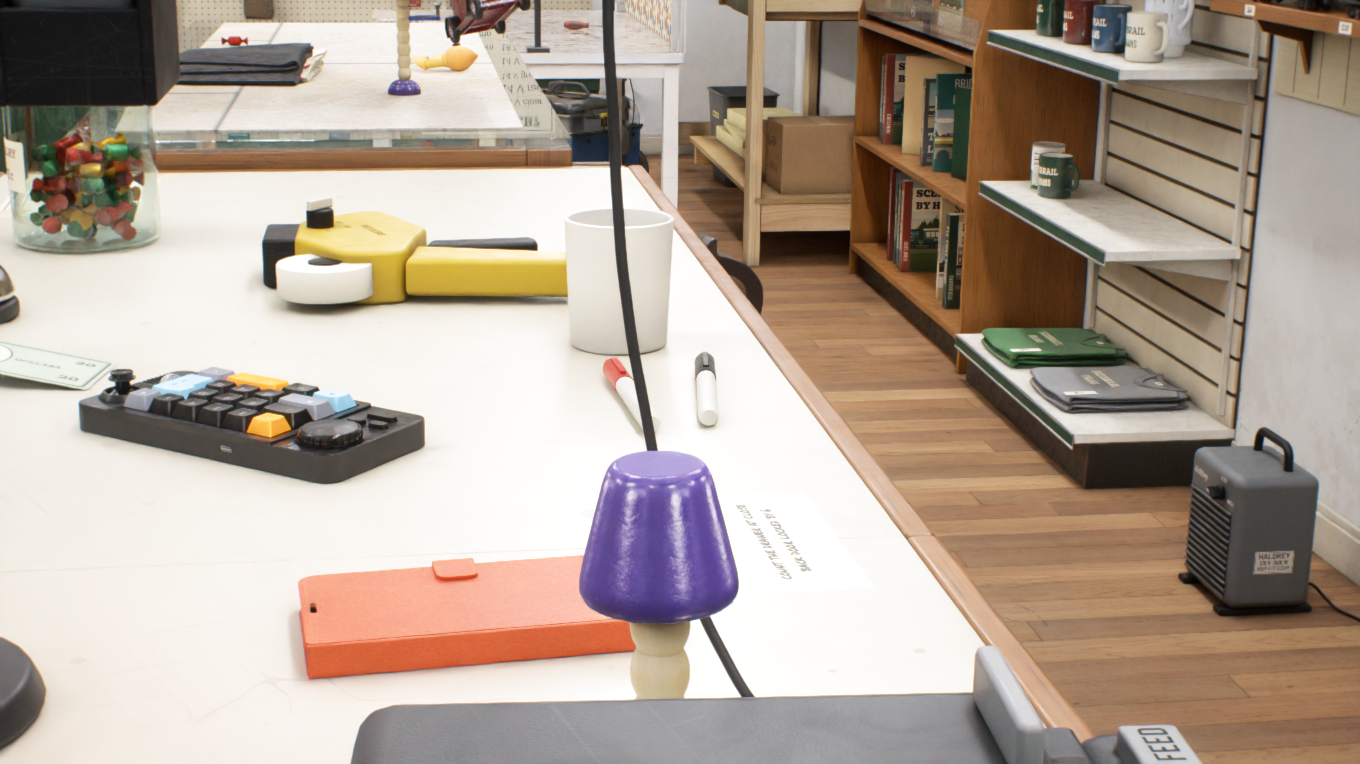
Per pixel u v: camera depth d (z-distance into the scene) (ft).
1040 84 15.000
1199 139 13.144
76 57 2.130
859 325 17.130
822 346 16.373
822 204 19.448
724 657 2.305
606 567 1.728
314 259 4.670
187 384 3.679
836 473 3.464
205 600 2.841
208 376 3.752
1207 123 13.010
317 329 4.451
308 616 2.658
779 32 26.451
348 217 5.077
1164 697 9.605
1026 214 13.839
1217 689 9.706
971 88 14.978
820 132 19.492
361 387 3.976
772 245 20.575
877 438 13.809
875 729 1.364
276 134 24.751
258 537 3.104
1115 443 12.690
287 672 2.597
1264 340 12.337
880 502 3.319
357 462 3.409
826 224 19.511
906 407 14.595
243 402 3.562
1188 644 10.257
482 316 4.596
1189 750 1.381
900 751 1.331
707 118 26.629
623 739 1.343
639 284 4.208
